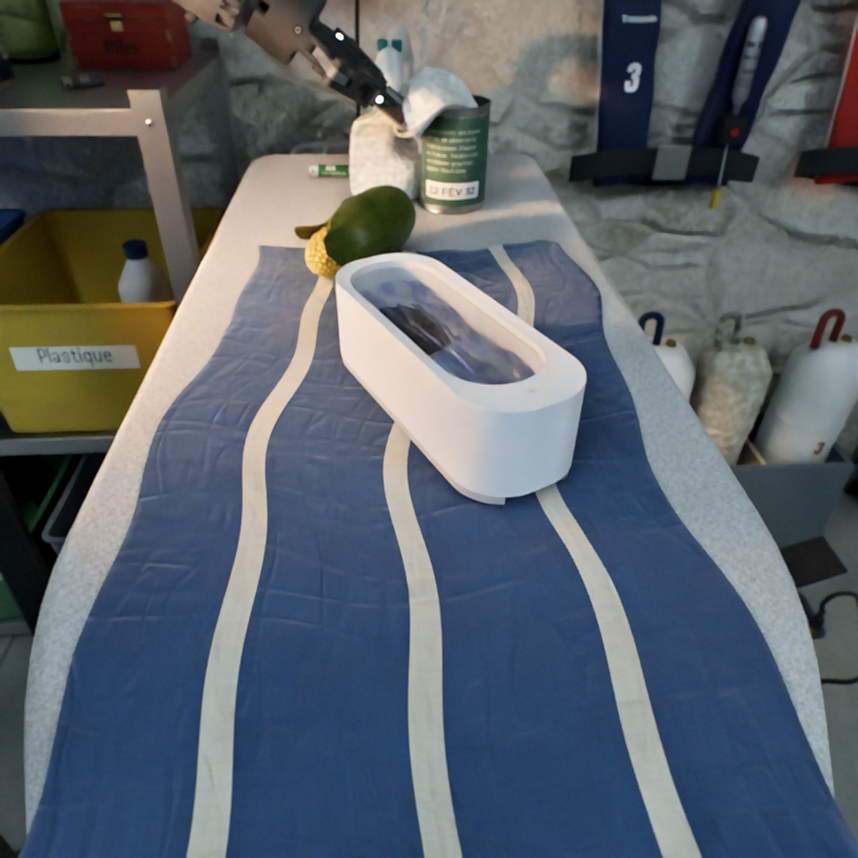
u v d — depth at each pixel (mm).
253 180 833
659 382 484
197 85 942
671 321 1435
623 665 300
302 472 401
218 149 1175
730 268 1370
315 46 646
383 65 766
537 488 374
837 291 1414
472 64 1125
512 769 264
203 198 1230
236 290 593
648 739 272
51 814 248
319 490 389
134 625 314
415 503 381
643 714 281
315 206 762
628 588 334
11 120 776
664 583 337
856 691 1275
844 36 1131
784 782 260
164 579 336
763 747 271
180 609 322
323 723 278
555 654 305
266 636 311
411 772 262
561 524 368
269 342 515
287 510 376
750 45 1042
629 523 370
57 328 935
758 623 320
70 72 940
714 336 1322
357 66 675
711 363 1343
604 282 613
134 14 929
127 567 341
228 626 315
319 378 482
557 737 274
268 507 378
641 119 1123
